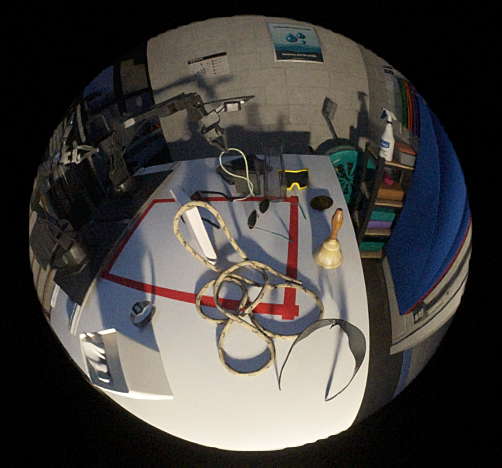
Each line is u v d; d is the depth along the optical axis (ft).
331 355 1.008
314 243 1.707
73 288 1.442
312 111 4.906
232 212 2.163
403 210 3.007
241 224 2.004
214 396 0.888
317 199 2.082
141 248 1.939
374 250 4.387
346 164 4.319
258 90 4.709
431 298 1.922
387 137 2.346
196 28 2.638
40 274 2.501
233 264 1.659
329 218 1.910
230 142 6.220
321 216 1.945
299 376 0.946
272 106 5.045
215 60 3.972
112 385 0.539
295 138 5.714
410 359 2.296
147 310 1.398
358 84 3.719
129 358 0.733
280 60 3.762
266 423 0.701
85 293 1.397
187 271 1.658
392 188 3.133
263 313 1.313
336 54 3.074
